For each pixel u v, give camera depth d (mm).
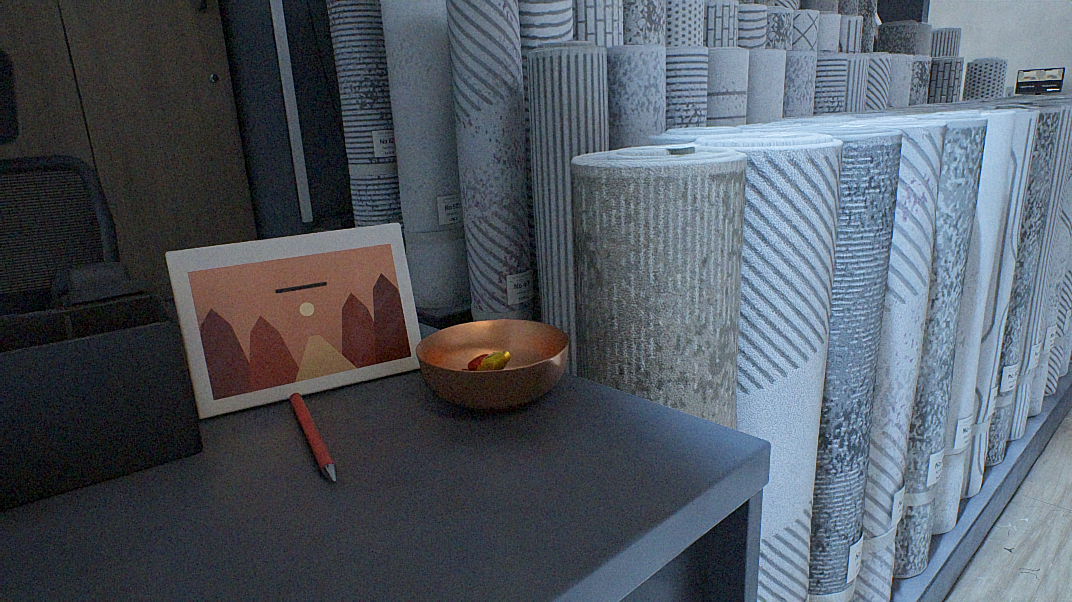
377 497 396
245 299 521
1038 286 1553
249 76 1832
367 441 465
